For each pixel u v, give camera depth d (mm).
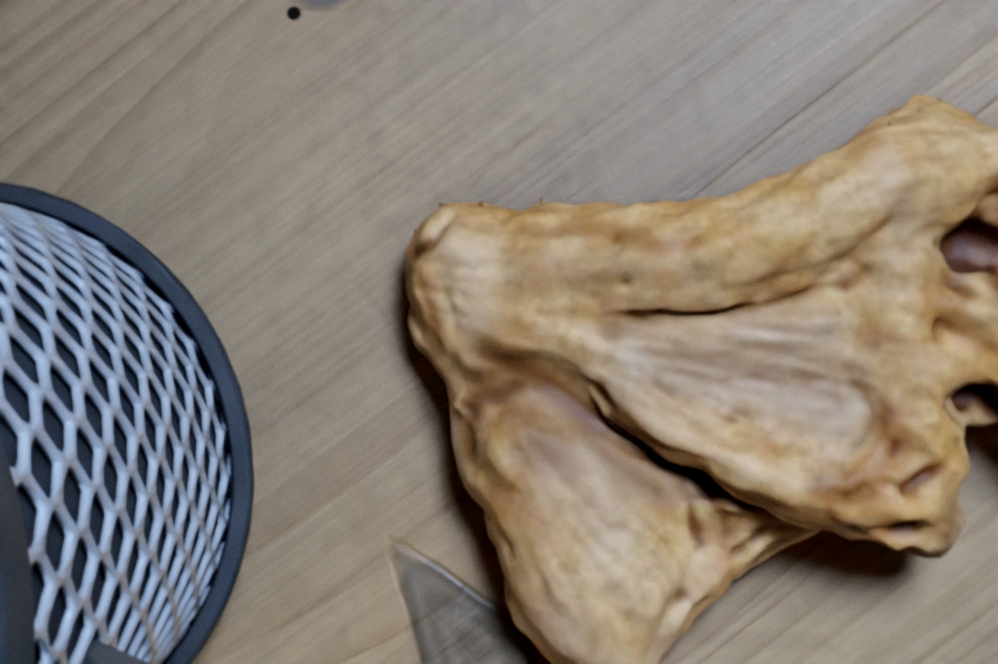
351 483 232
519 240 217
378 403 232
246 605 232
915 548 219
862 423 214
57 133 232
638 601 218
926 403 212
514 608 223
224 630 232
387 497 232
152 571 176
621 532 217
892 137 211
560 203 220
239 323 232
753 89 232
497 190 232
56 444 145
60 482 139
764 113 232
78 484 147
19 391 140
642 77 232
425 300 221
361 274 232
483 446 220
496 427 219
